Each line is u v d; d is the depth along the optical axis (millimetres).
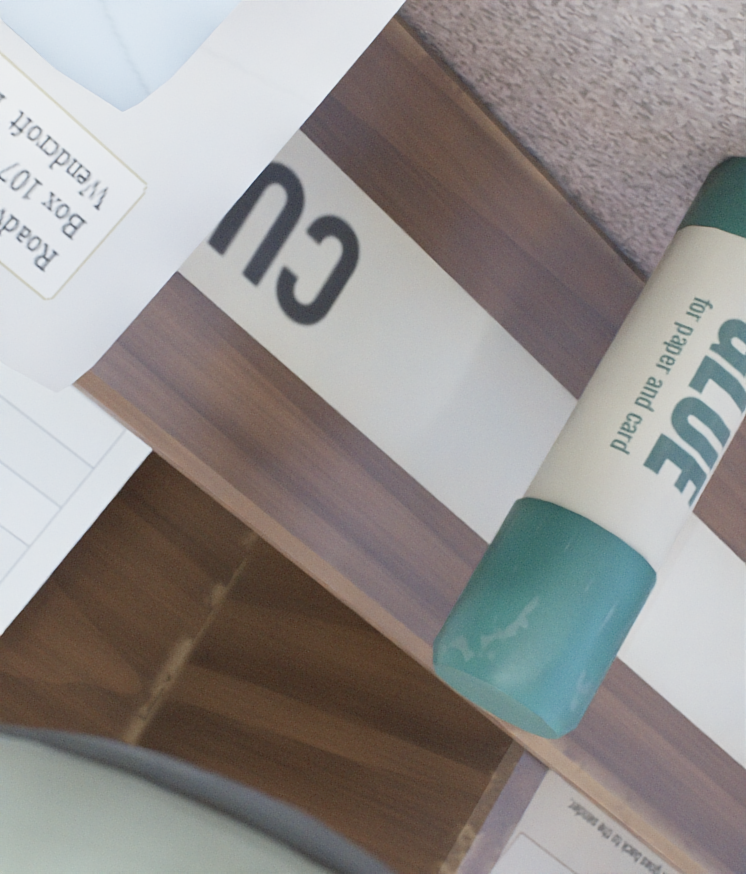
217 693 498
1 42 223
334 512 384
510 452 406
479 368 399
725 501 443
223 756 484
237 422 370
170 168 237
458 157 391
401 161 383
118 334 242
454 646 336
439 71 386
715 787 452
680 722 443
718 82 342
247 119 239
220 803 60
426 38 384
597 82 364
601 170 393
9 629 488
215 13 189
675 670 440
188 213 240
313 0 237
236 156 240
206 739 492
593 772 431
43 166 230
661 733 441
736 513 445
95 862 56
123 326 242
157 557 508
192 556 514
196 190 239
